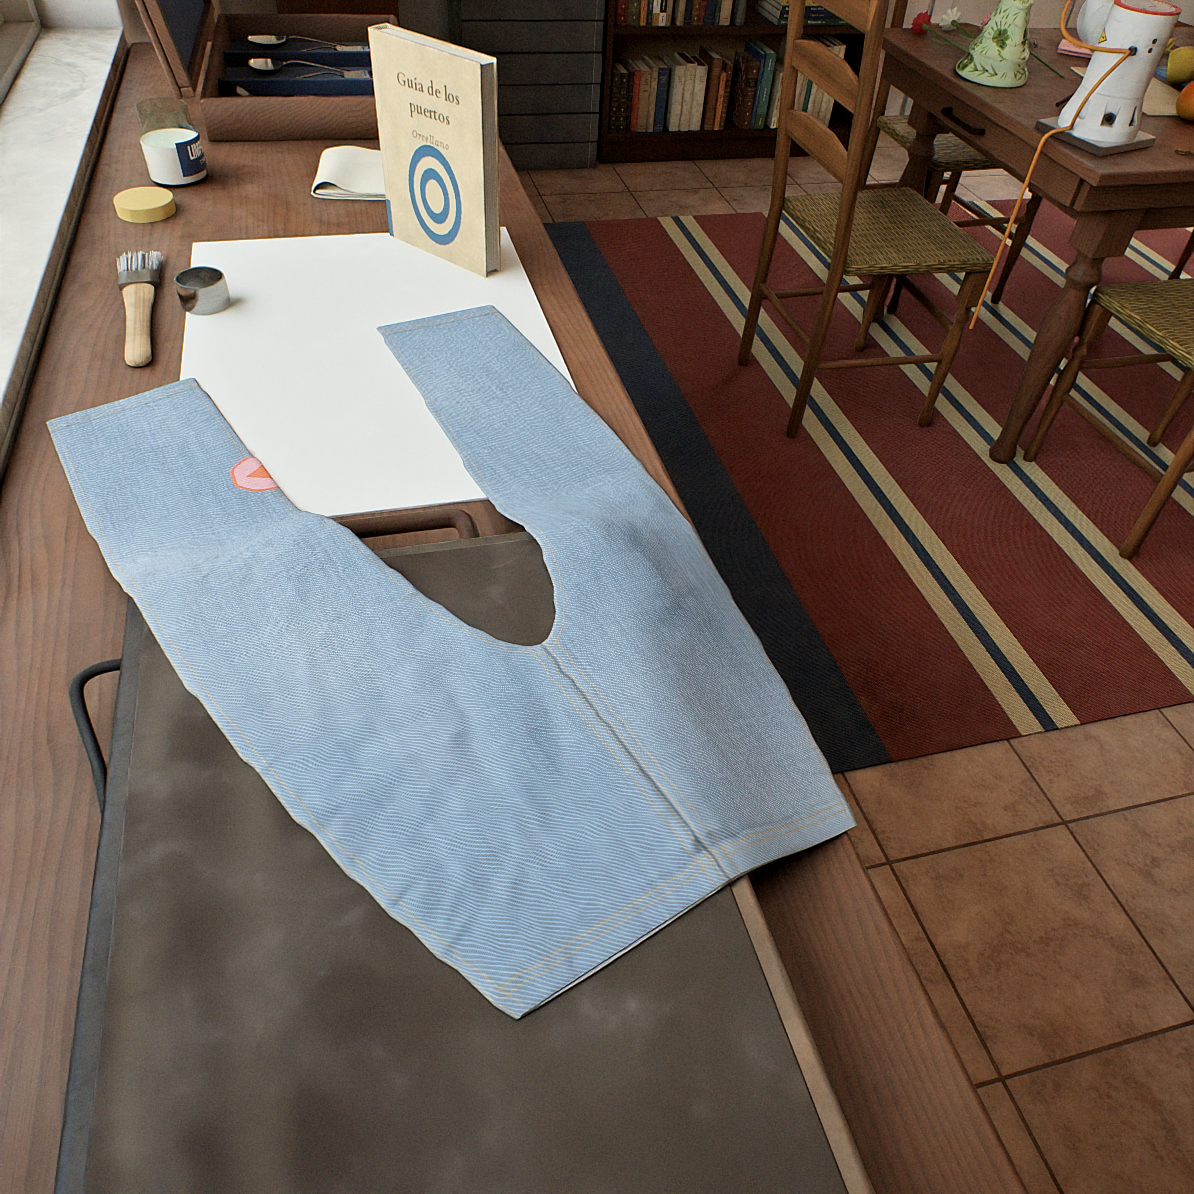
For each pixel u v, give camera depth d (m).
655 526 0.668
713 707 0.544
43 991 0.435
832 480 2.235
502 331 0.880
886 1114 0.420
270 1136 0.361
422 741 0.493
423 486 0.713
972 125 2.051
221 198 1.062
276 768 0.475
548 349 0.867
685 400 2.444
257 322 0.870
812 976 0.463
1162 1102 1.282
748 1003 0.408
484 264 0.949
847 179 1.891
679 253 3.064
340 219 1.043
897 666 1.820
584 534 0.617
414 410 0.784
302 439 0.746
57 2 1.390
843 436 2.370
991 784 1.641
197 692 0.507
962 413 2.481
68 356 0.814
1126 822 1.602
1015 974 1.398
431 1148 0.361
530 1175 0.357
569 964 0.413
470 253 0.953
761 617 1.893
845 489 2.213
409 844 0.449
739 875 0.452
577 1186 0.355
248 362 0.821
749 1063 0.391
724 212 3.335
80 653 0.580
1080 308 2.023
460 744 0.493
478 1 3.060
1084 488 2.276
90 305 0.877
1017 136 1.886
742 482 2.208
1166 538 2.157
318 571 0.578
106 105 1.238
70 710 0.549
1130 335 2.852
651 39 3.573
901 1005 0.456
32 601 0.608
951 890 1.490
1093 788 1.649
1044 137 1.784
